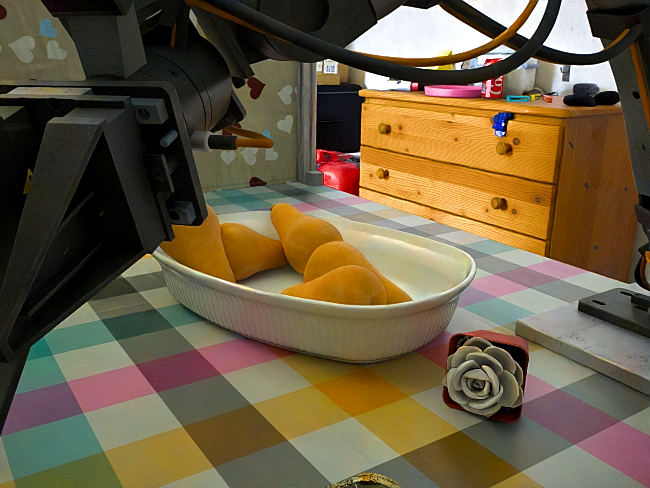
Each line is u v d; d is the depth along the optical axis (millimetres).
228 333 614
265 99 1241
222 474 410
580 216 1805
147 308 670
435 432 459
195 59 346
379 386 521
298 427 462
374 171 2326
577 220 1802
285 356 569
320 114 2941
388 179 2266
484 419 476
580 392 516
